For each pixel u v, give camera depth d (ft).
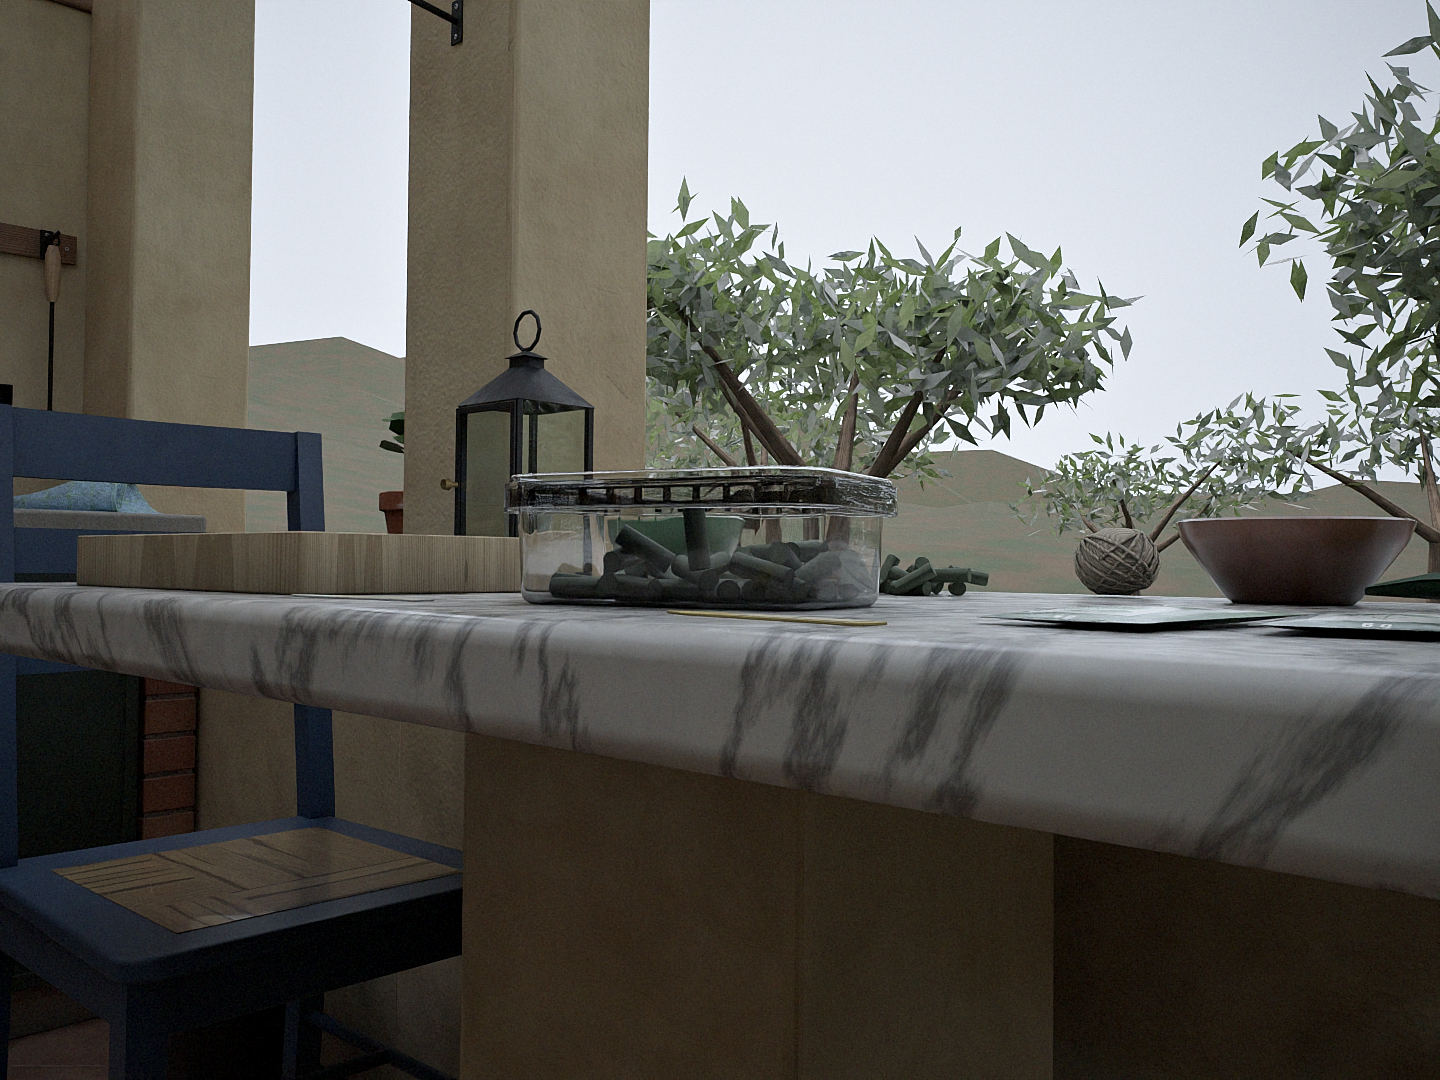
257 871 4.159
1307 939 2.968
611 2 5.563
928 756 1.116
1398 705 0.858
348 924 3.674
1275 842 0.910
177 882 4.008
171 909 3.698
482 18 5.310
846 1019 2.269
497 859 2.778
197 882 4.010
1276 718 0.909
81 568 3.154
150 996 3.285
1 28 8.082
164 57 8.056
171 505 8.063
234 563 2.626
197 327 8.201
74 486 7.131
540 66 5.255
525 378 4.432
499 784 2.780
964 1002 2.572
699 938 2.340
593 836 2.556
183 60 8.148
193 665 2.170
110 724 6.714
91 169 8.401
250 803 6.703
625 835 2.489
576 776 2.597
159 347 8.015
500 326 5.169
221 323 8.323
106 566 3.054
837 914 2.252
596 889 2.545
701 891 2.339
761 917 2.234
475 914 2.830
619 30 5.598
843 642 1.212
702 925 2.335
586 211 5.441
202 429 4.926
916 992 2.440
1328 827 0.883
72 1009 6.661
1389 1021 2.841
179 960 3.301
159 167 8.025
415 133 5.649
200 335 8.216
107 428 4.653
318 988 3.675
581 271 5.416
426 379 5.540
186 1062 5.150
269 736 6.573
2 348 8.069
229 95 8.379
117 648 2.406
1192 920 3.159
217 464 4.964
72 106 8.403
